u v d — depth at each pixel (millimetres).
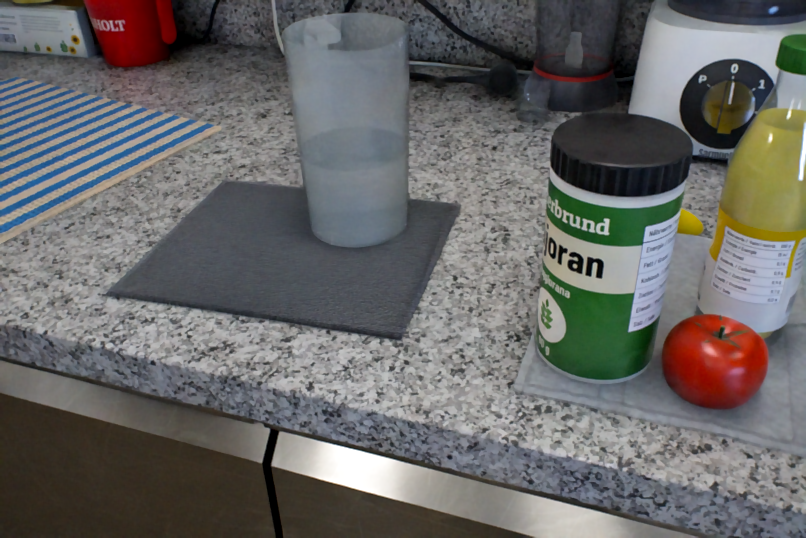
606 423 506
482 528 612
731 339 497
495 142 889
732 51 773
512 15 1062
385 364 563
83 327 612
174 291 646
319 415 544
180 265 680
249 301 630
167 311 627
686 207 746
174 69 1147
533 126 925
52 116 994
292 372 558
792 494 452
